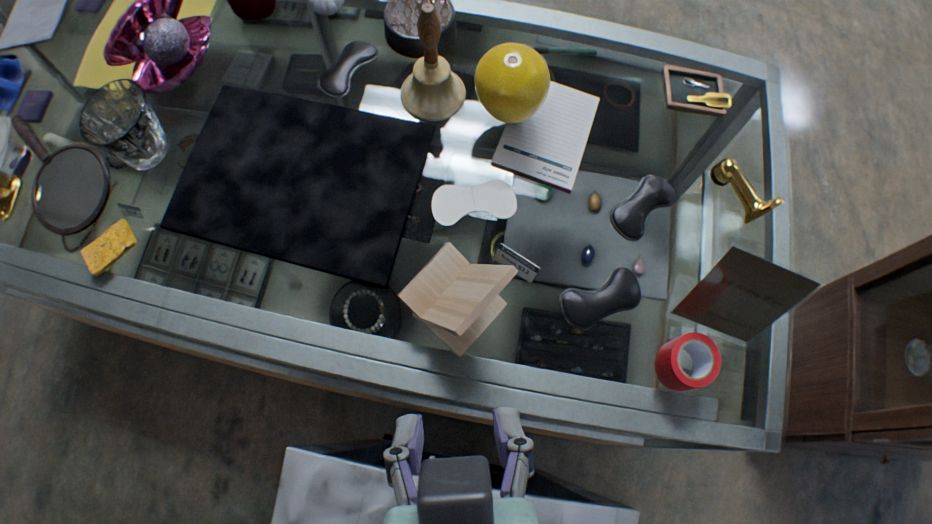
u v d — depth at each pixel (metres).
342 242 0.605
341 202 0.619
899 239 1.652
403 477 0.218
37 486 1.368
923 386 0.986
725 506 1.397
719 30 1.896
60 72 1.064
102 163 0.630
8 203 0.617
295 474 0.592
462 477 0.162
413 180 0.628
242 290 1.053
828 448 1.220
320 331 0.594
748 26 1.910
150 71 0.644
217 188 0.624
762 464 1.432
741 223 1.655
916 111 1.828
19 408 1.438
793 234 1.648
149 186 1.124
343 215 0.615
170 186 1.124
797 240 1.642
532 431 1.225
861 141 1.768
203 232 0.607
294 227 0.610
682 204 1.670
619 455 1.444
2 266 0.609
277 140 0.643
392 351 0.588
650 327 1.045
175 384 1.482
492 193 0.625
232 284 1.056
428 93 0.632
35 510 1.345
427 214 0.859
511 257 0.590
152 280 1.055
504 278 0.470
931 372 0.995
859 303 1.043
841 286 1.100
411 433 0.255
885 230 1.661
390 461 0.233
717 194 1.684
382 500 0.586
